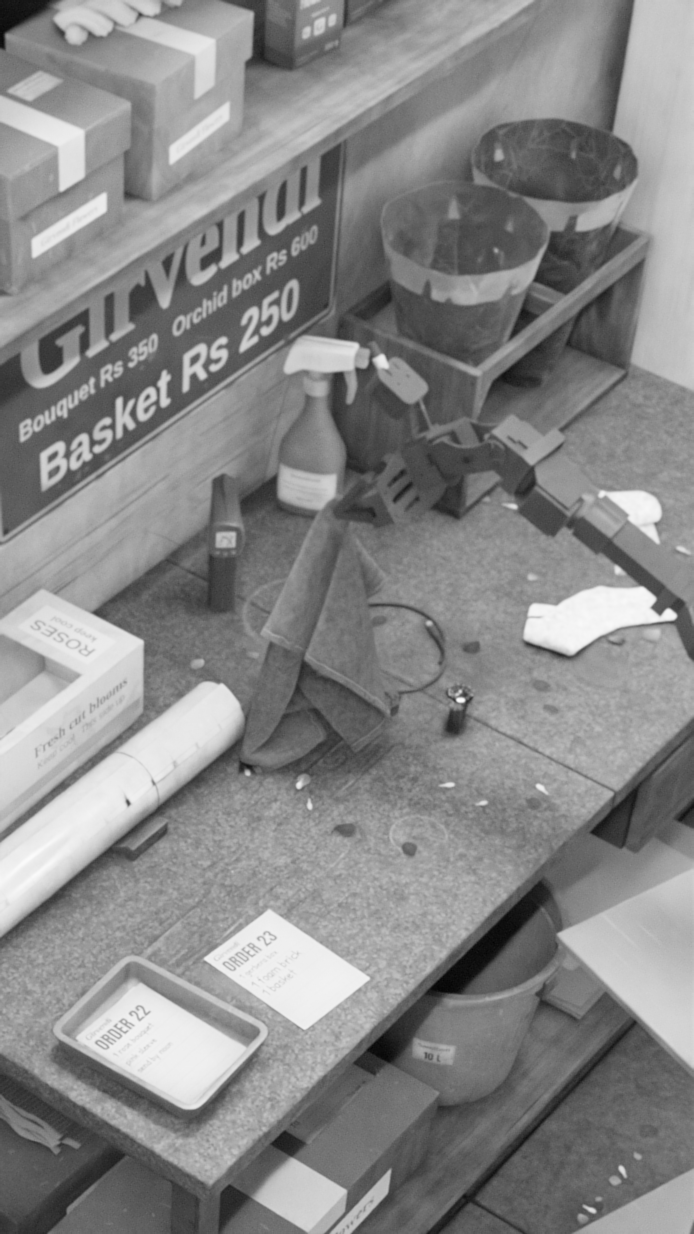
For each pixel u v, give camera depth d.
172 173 2.159
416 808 2.616
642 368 3.152
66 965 2.460
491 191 2.851
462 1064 3.038
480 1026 2.969
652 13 3.035
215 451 2.864
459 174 2.987
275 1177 2.882
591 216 2.846
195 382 2.729
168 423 2.728
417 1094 2.968
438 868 2.558
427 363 2.817
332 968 2.462
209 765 2.654
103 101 2.043
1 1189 2.863
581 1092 3.426
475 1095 3.114
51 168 2.002
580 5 3.012
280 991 2.441
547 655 2.782
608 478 2.999
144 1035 2.392
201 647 2.780
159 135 2.112
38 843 2.460
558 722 2.709
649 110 3.121
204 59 2.112
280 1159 2.899
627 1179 3.328
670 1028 2.496
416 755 2.670
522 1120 3.116
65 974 2.452
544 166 2.984
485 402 3.073
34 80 2.063
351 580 2.493
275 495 2.965
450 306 2.767
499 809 2.617
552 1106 3.411
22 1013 2.417
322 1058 2.386
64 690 2.561
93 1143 2.910
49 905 2.513
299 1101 2.357
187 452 2.816
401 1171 3.019
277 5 2.271
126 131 2.059
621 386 3.125
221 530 2.712
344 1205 2.890
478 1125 3.109
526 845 2.583
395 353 2.838
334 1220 2.888
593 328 3.110
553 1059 3.183
